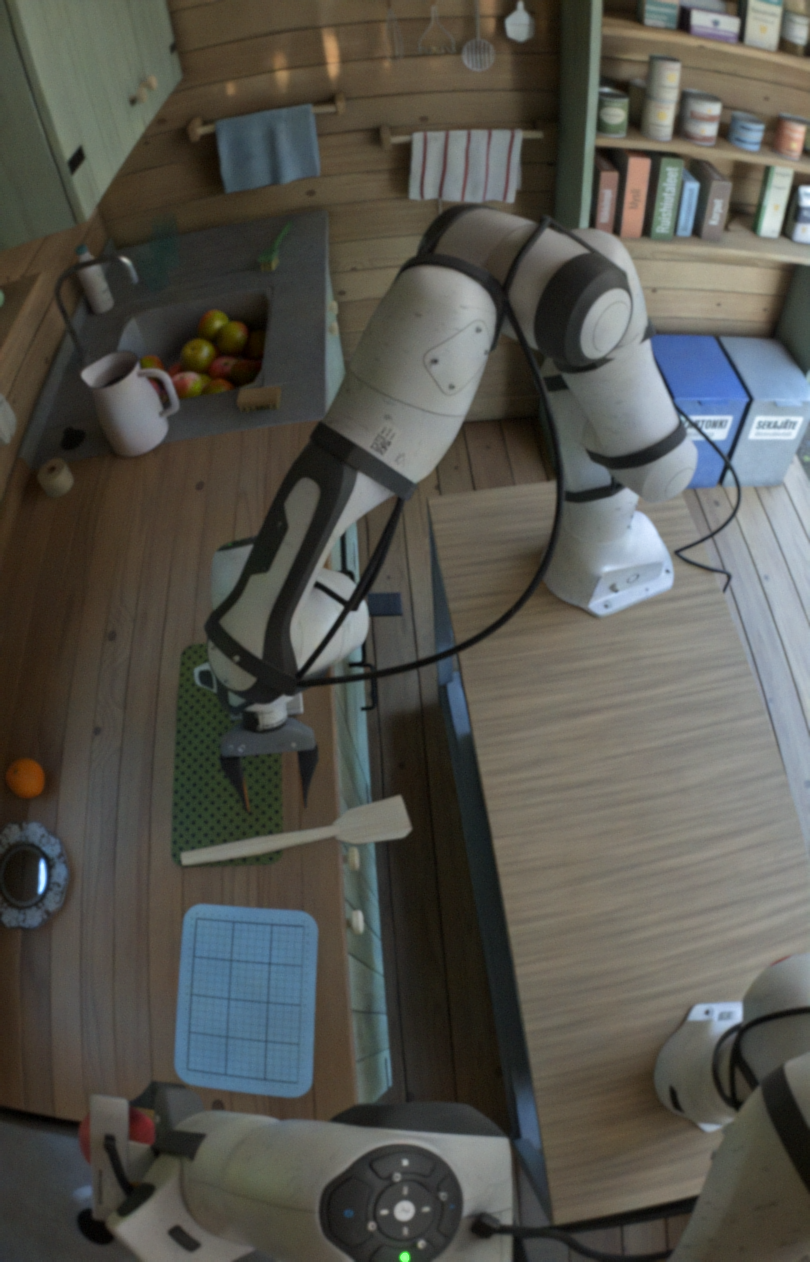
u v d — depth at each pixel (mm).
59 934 845
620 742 1016
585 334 541
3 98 650
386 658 2023
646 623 1108
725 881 900
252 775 946
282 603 616
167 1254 276
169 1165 312
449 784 1833
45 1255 596
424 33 1234
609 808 970
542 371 900
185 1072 751
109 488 1229
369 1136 273
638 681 1061
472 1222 288
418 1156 265
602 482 946
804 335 1902
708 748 999
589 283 516
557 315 532
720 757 990
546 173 1627
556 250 532
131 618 1085
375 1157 258
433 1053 1500
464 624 1130
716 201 1478
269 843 889
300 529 593
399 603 1936
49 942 839
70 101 746
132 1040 773
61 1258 597
